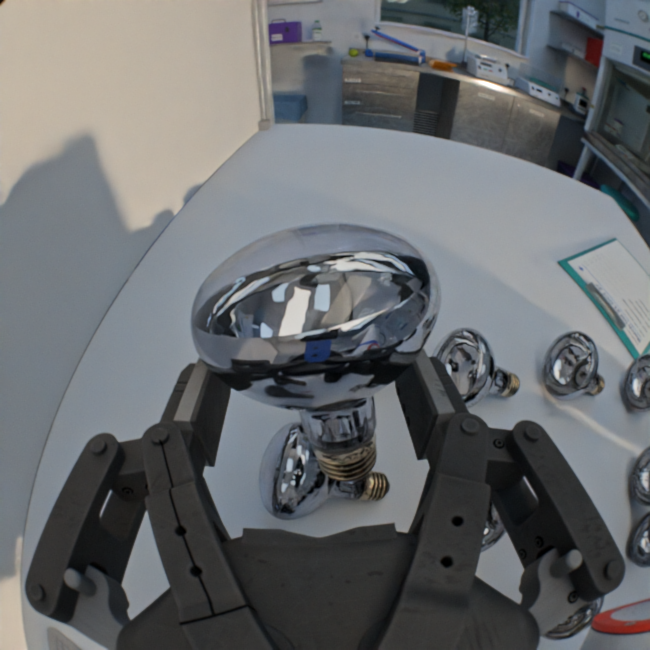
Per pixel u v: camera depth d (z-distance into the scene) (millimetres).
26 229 203
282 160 610
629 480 216
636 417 263
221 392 105
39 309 244
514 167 656
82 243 298
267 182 550
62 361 289
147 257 432
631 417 265
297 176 561
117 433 271
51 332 267
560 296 386
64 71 156
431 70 1439
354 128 742
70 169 241
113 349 333
